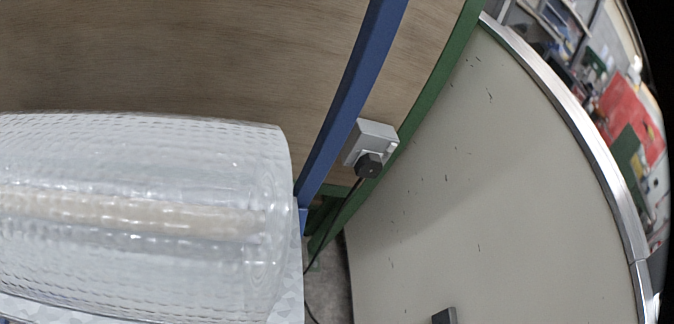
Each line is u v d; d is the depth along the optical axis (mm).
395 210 576
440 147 423
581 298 99
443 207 412
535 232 197
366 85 287
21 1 338
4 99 508
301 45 371
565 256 138
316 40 359
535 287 183
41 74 458
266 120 501
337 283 852
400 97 400
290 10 330
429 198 456
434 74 341
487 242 293
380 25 223
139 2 347
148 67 439
